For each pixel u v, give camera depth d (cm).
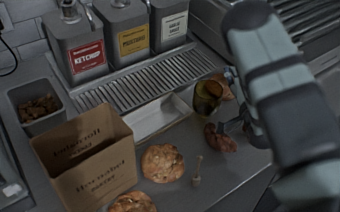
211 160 73.0
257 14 40.0
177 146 75.3
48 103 81.3
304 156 29.4
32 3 85.0
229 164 72.4
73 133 58.2
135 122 79.3
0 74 89.9
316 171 27.4
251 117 60.2
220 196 66.7
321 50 91.2
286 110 32.6
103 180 57.3
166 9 86.2
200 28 102.2
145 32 87.0
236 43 39.6
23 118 76.0
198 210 64.3
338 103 88.5
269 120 32.9
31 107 79.8
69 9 74.1
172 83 88.8
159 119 80.5
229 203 81.0
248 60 37.5
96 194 58.9
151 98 84.0
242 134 78.9
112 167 56.5
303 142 29.8
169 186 67.8
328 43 93.9
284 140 31.1
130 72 90.6
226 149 73.6
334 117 30.9
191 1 100.3
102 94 85.8
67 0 73.5
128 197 63.5
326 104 31.8
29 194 60.0
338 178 27.0
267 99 33.8
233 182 69.2
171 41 96.2
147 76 90.4
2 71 90.8
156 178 67.5
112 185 60.9
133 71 91.1
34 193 65.1
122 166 58.8
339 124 30.5
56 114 71.1
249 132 65.0
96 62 83.4
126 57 89.0
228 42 42.4
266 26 39.2
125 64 90.6
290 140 30.9
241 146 76.2
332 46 92.9
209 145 76.0
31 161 70.4
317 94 32.5
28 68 92.3
